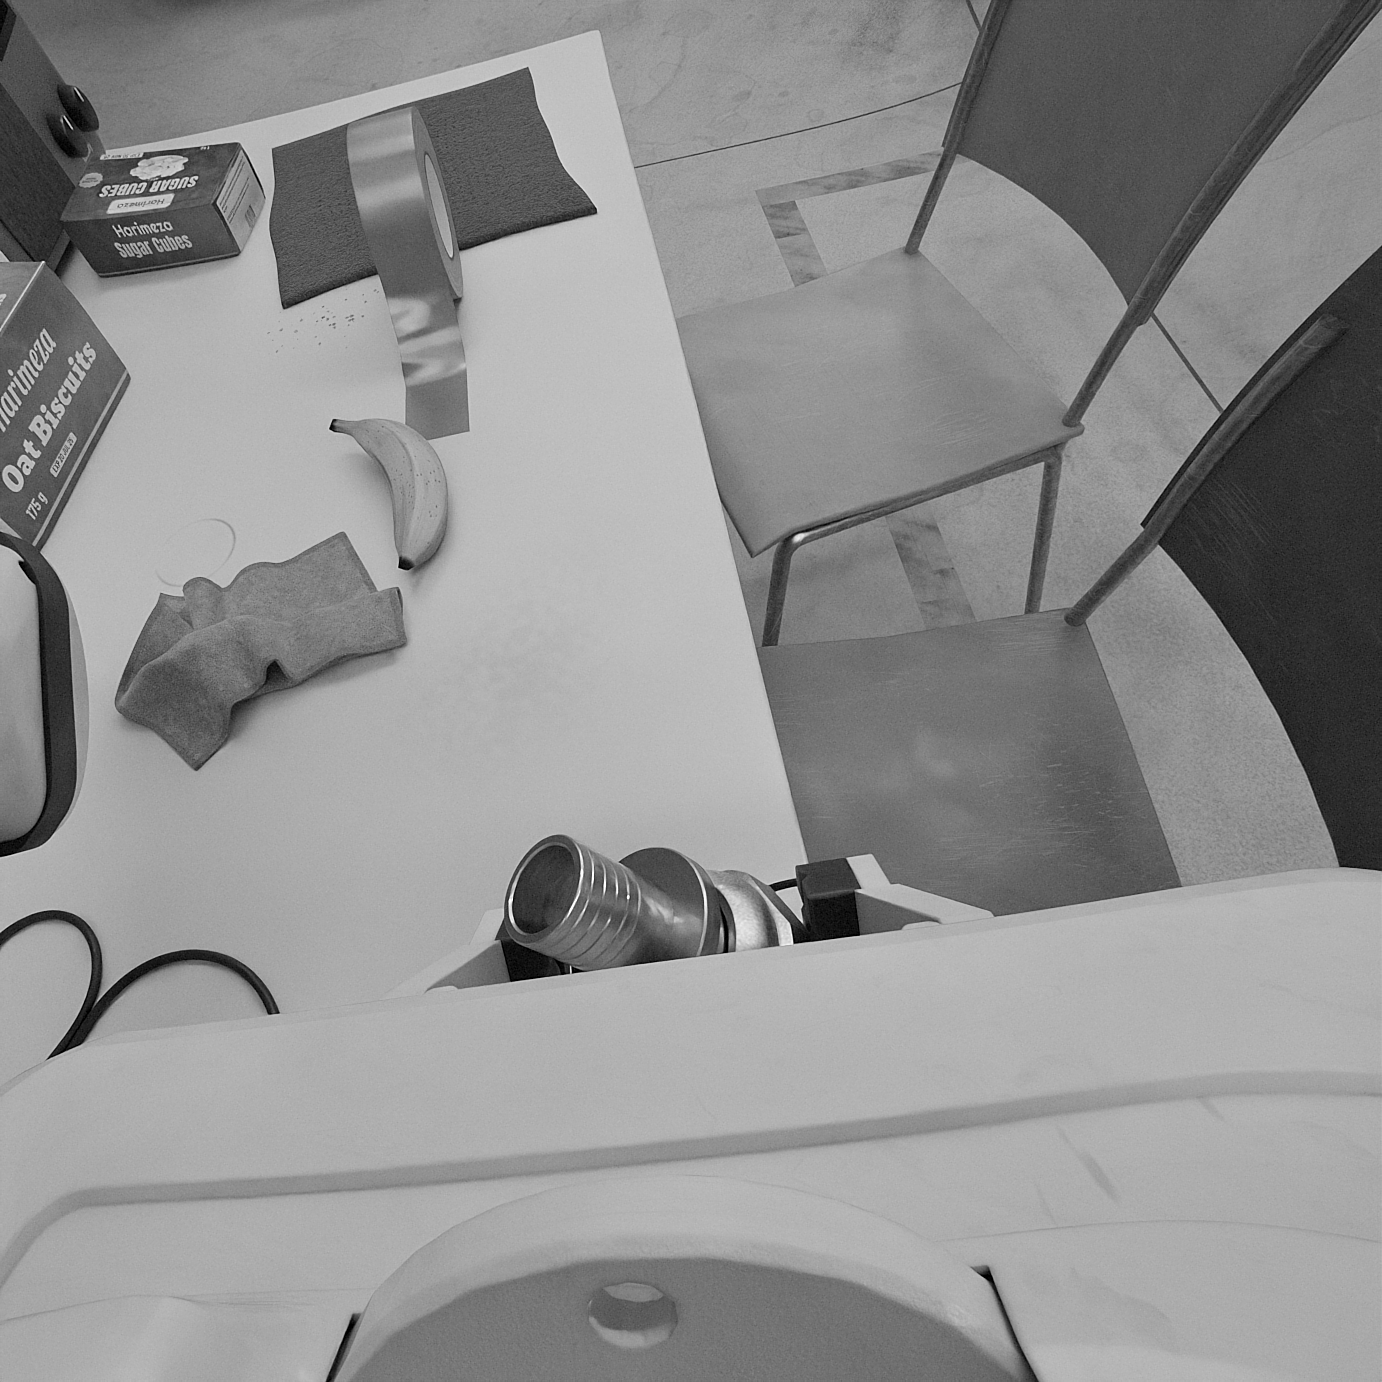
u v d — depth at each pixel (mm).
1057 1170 74
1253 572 627
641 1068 97
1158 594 1315
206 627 548
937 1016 95
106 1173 97
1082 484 1438
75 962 490
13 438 637
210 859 507
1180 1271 61
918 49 2159
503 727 516
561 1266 58
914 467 955
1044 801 746
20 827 255
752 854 451
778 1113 86
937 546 1427
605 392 640
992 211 1823
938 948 108
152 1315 62
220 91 2770
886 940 113
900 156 1976
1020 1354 57
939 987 100
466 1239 63
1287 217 1636
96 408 720
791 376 1050
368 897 478
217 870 503
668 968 117
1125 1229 64
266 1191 93
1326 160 1674
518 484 610
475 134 861
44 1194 96
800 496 950
